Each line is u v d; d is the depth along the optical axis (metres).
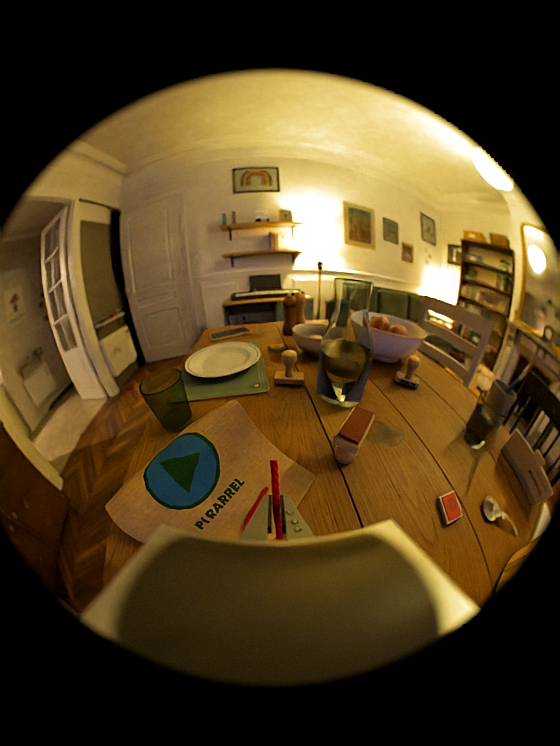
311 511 0.168
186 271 1.814
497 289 0.853
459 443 0.196
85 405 1.444
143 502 0.117
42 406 1.148
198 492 0.160
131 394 1.634
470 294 1.396
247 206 1.478
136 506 0.111
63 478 0.622
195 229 1.548
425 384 0.353
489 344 1.345
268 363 0.466
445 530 0.095
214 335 0.657
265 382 0.384
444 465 0.175
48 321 1.234
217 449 0.186
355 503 0.168
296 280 2.064
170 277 1.810
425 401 0.302
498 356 1.083
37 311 0.934
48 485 0.317
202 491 0.164
